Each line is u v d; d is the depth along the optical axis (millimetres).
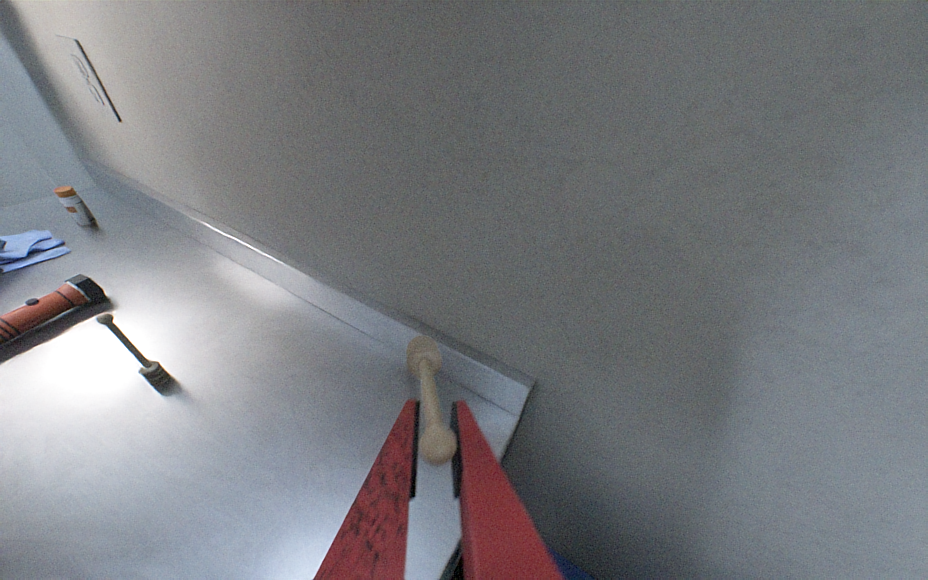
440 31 232
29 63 647
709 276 228
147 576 266
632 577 506
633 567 489
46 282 516
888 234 173
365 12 252
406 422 120
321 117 332
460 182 290
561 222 262
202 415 371
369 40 263
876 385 212
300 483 326
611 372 316
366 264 427
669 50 179
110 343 437
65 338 438
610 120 209
